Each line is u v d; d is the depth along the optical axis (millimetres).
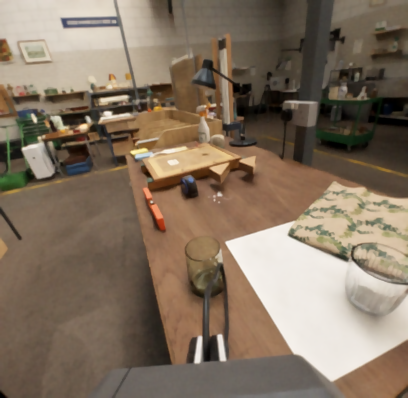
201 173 862
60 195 3087
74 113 6054
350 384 252
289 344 297
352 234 465
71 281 1601
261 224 552
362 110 5126
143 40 5974
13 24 4854
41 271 1728
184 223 592
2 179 3572
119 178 3456
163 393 80
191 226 576
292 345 296
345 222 491
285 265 424
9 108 5418
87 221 2360
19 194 3286
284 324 322
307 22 730
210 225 571
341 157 3284
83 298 1454
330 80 6244
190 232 553
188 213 636
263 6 6814
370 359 271
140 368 96
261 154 1050
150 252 500
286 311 340
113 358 1101
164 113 2684
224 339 305
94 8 5306
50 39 5229
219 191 742
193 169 816
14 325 1318
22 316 1372
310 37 735
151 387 83
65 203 2829
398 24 4472
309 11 712
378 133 4228
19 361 1123
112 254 1830
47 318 1343
